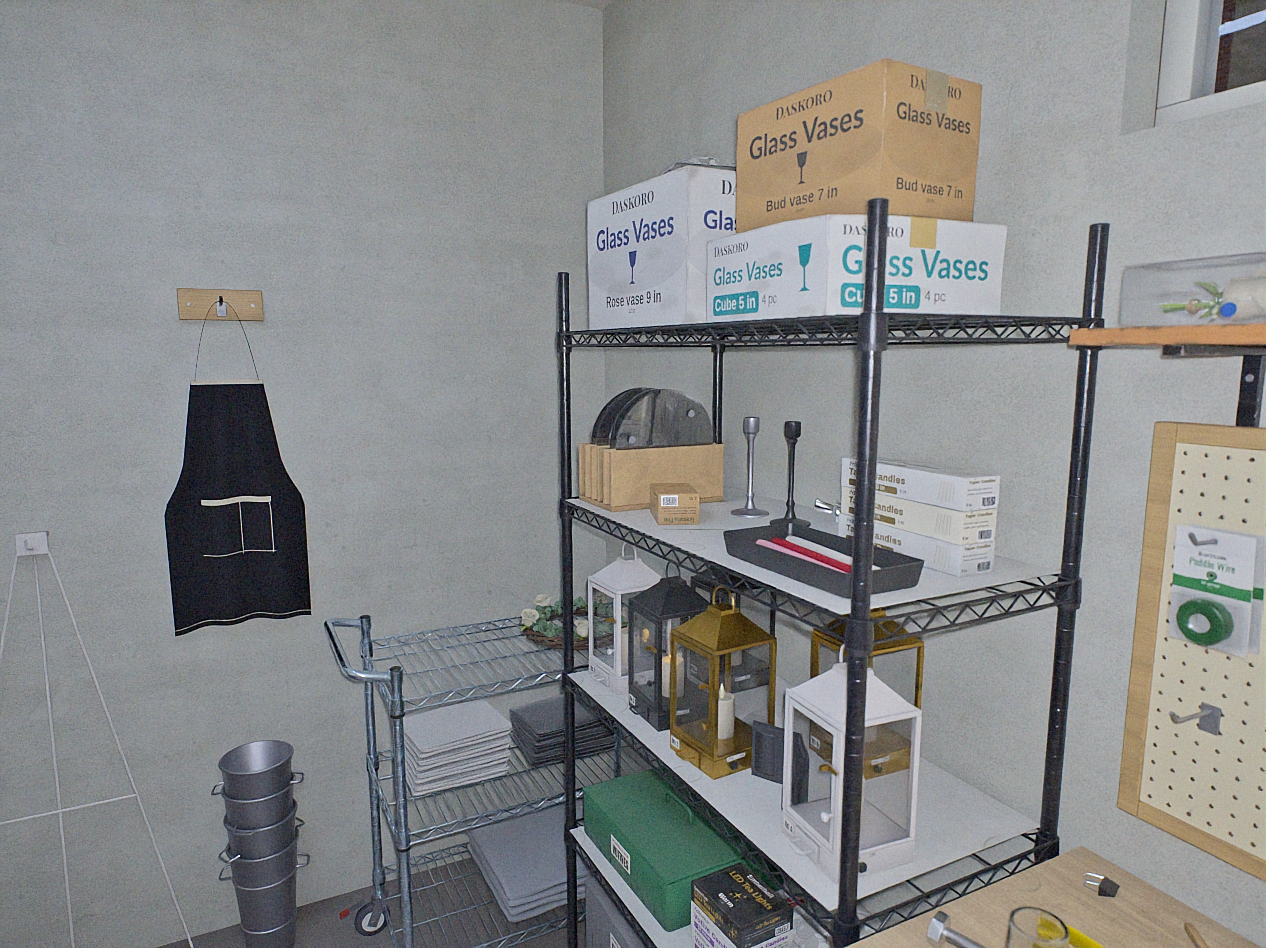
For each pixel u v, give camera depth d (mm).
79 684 2103
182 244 2074
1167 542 1083
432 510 2463
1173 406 1087
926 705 1516
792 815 1247
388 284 2315
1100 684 1207
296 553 2267
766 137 1274
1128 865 1188
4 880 2086
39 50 1891
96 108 1955
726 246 1313
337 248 2241
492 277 2449
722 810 1341
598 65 2509
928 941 1034
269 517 2191
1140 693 1125
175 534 2107
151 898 2252
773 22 1770
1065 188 1201
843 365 1651
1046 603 1278
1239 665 1015
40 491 2008
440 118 2318
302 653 2346
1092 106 1156
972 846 1241
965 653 1427
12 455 1973
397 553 2432
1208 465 1031
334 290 2253
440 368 2415
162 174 2034
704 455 1781
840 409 1668
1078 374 1162
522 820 2393
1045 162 1226
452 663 2559
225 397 2118
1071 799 1263
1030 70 1237
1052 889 1143
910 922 1077
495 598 2595
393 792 2528
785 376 1821
